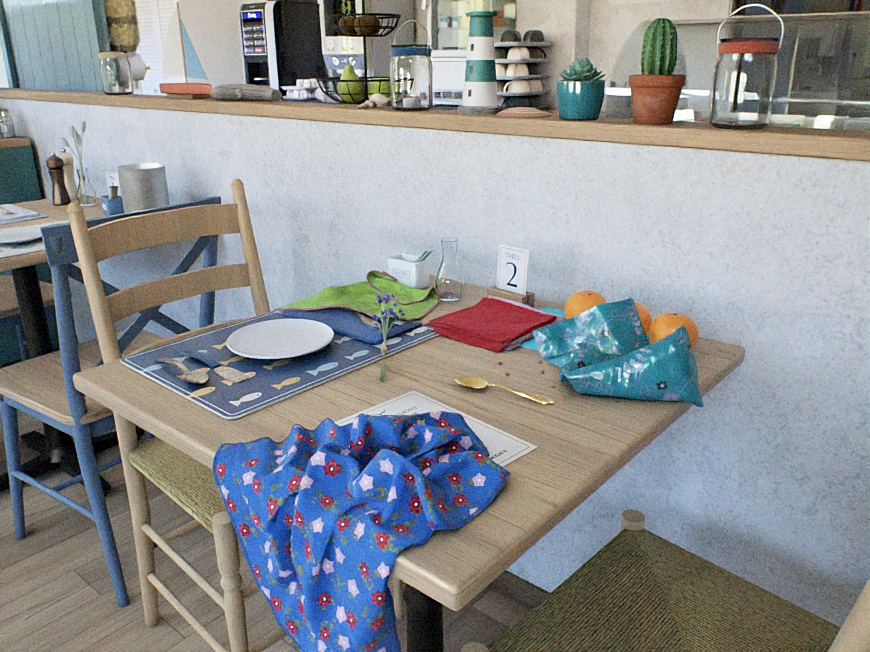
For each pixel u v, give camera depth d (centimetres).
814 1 606.0
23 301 199.3
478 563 64.3
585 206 128.9
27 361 181.3
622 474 138.8
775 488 119.9
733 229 113.3
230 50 587.1
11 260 163.7
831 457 112.7
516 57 400.5
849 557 115.0
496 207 141.4
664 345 93.1
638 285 126.3
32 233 181.5
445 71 438.7
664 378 92.4
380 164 158.4
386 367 104.8
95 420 155.5
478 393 96.5
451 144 144.4
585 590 103.2
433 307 128.8
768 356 114.9
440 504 70.8
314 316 122.3
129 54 259.7
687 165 115.3
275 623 159.5
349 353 108.8
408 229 158.1
